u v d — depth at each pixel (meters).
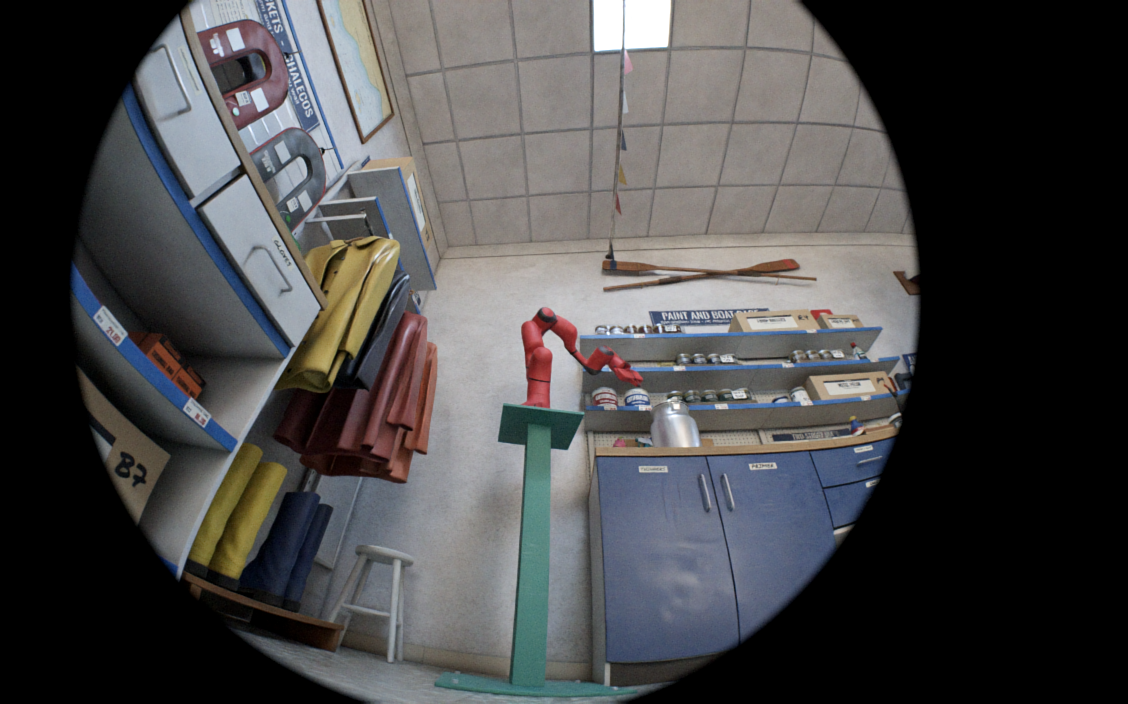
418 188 2.438
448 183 3.482
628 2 2.358
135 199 0.663
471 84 2.871
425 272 2.605
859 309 2.695
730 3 2.246
